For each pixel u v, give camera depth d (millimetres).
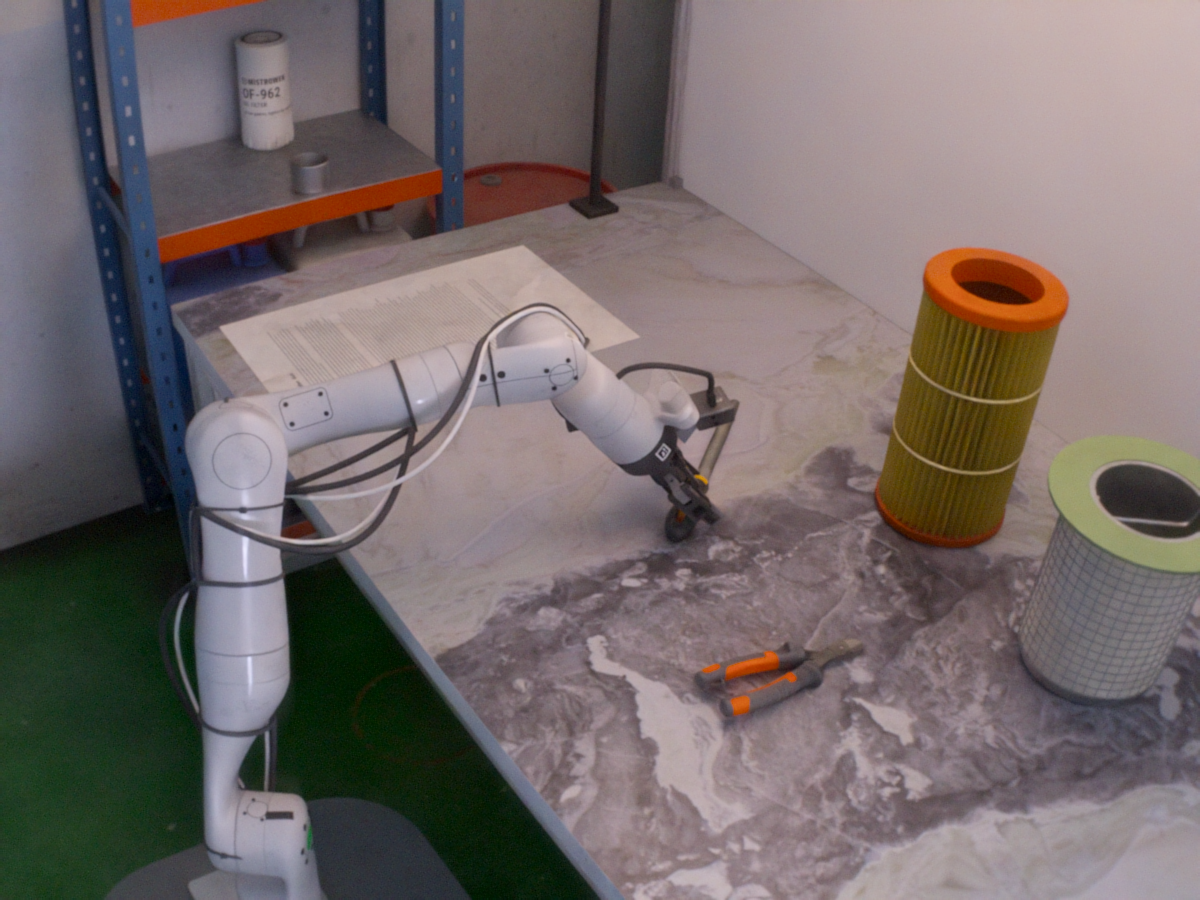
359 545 1444
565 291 1910
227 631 1196
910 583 1428
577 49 2571
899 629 1369
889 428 1667
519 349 1250
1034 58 1487
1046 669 1284
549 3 2469
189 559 2344
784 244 2037
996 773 1208
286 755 2111
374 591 1406
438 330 1810
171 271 2128
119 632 2315
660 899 1087
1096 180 1475
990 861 1122
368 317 1832
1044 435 1671
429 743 2151
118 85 1757
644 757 1218
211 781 1242
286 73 2133
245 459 1159
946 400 1375
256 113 2147
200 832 1969
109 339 2361
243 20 2144
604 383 1329
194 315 1824
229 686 1208
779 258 2025
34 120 2029
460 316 1842
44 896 1834
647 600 1393
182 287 2140
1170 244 1411
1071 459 1245
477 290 1903
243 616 1196
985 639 1359
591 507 1514
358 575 1438
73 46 1987
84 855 1908
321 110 2339
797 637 1355
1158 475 1246
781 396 1714
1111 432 1587
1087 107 1446
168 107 2162
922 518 1473
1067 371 1621
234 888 1549
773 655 1301
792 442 1633
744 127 2020
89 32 1974
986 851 1132
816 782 1198
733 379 1742
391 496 1206
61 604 2364
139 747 2100
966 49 1576
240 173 2132
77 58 2004
